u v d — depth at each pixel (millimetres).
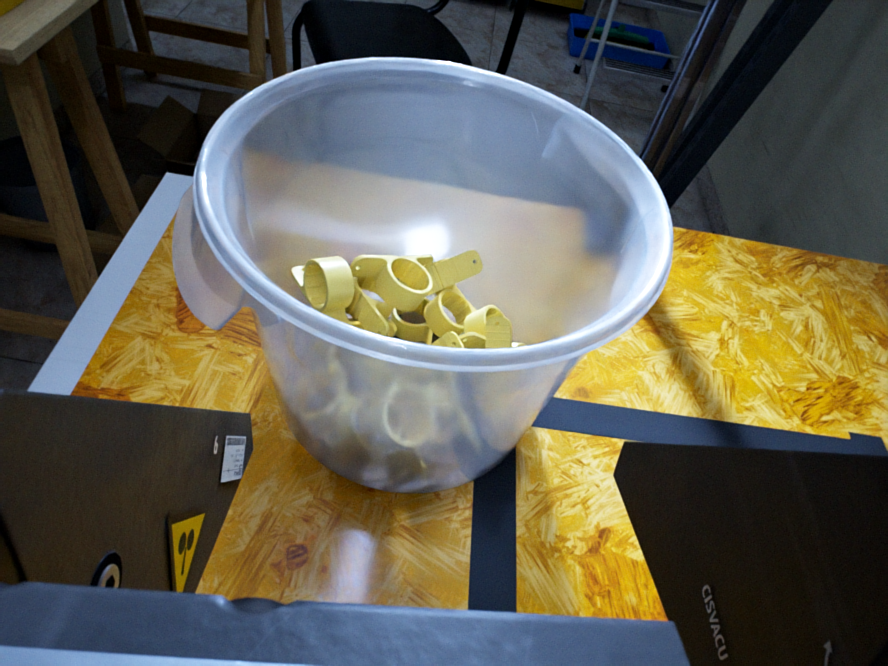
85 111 985
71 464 64
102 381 423
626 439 458
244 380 442
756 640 86
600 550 398
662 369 510
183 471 99
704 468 105
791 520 81
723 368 522
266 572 358
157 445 87
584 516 413
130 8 1917
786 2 1454
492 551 387
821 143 1510
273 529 375
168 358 444
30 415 56
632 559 398
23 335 1357
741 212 1850
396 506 397
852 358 555
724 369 521
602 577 387
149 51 2039
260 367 451
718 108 1578
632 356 515
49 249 1517
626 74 2214
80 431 66
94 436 69
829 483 74
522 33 2810
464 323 455
